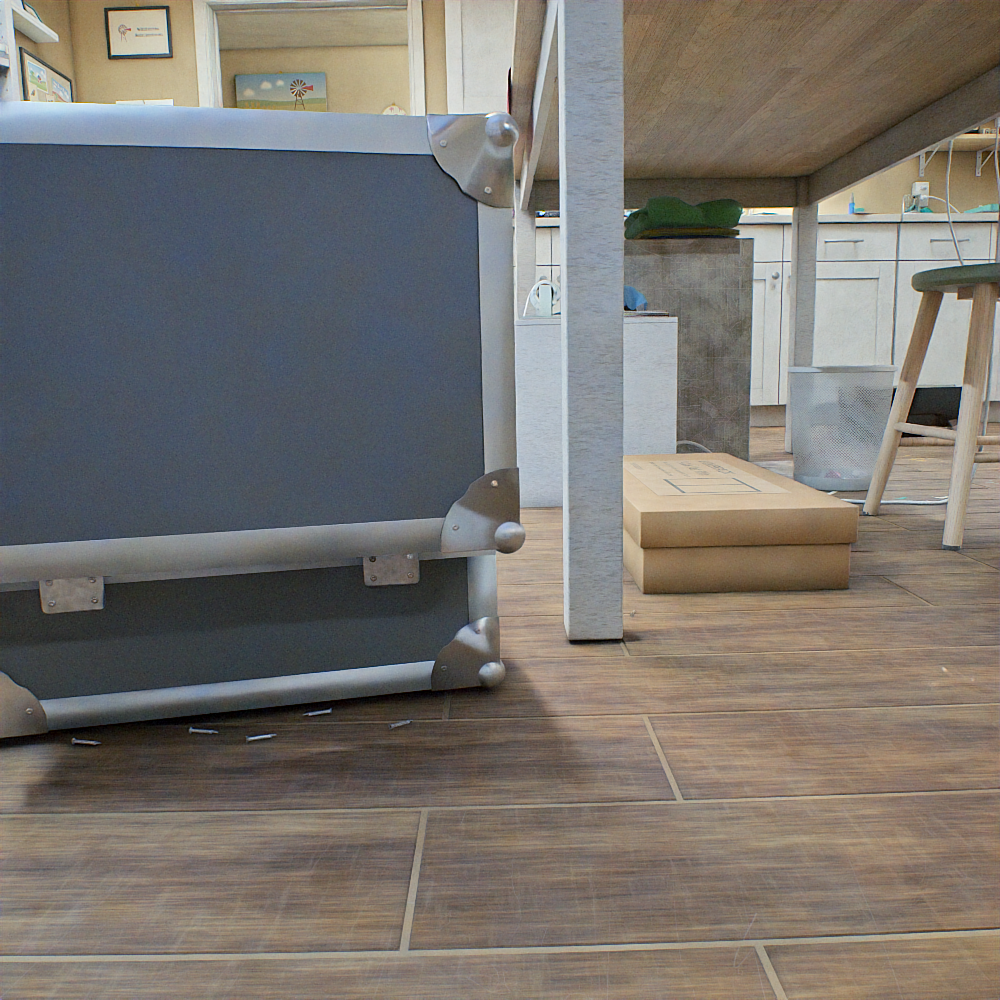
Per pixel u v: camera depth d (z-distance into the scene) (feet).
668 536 3.684
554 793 2.042
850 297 11.943
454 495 2.263
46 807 2.011
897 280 11.904
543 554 4.559
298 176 2.041
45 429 1.994
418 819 1.937
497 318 2.211
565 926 1.556
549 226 11.651
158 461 2.068
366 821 1.932
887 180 13.579
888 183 13.588
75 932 1.557
